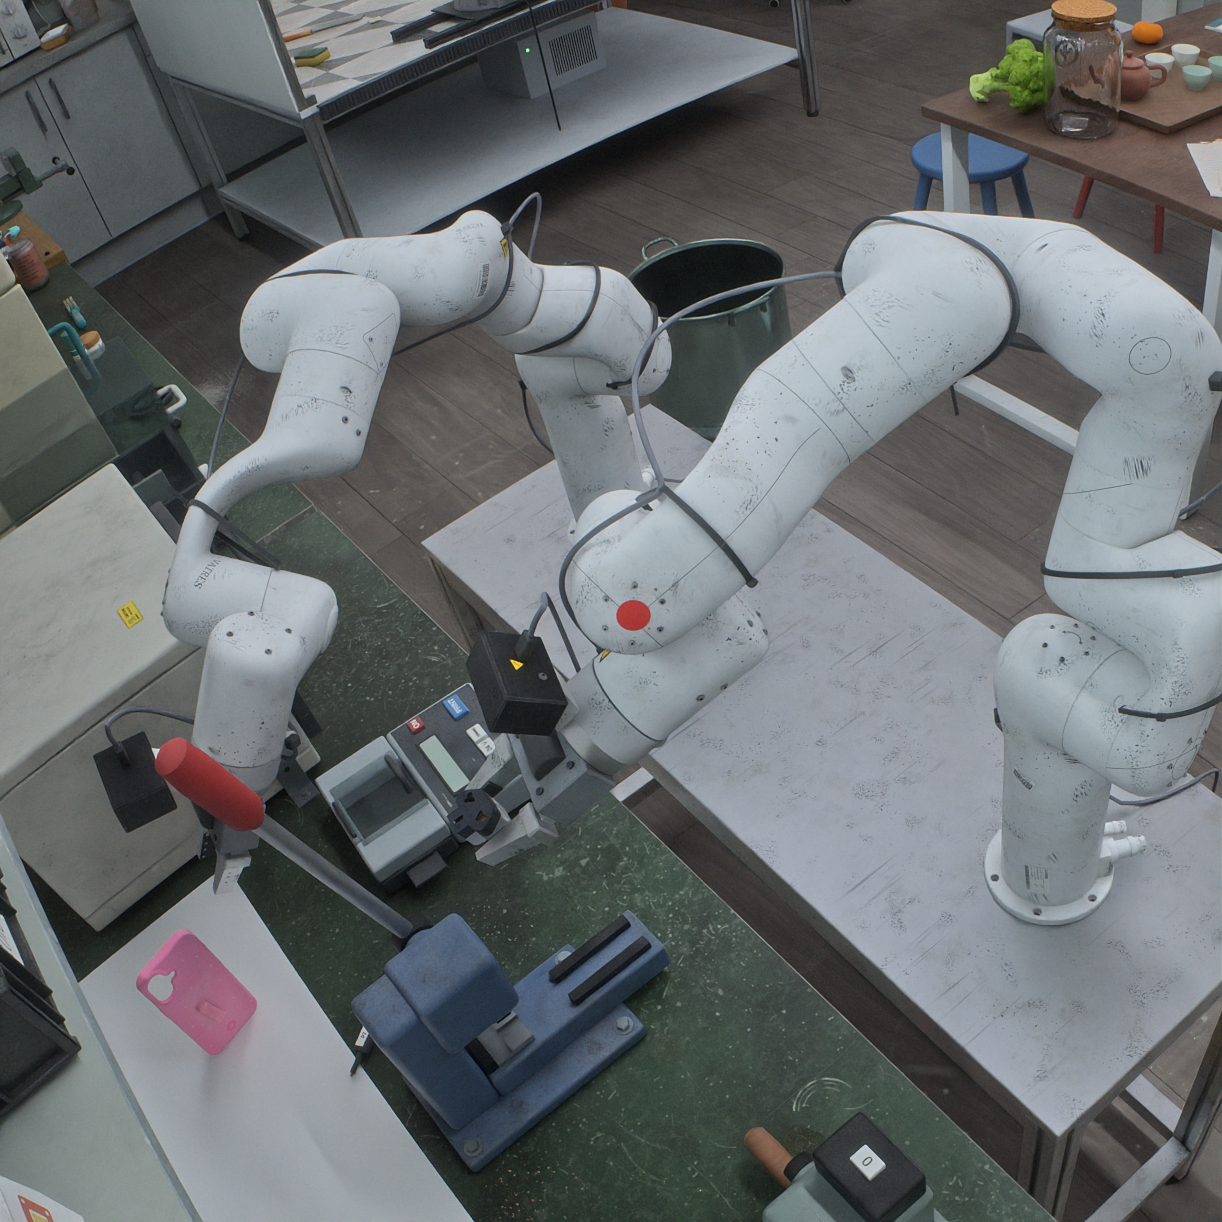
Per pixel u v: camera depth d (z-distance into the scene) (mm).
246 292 3588
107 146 3476
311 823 1340
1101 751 911
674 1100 1132
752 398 703
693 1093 1134
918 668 1336
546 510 1537
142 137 3542
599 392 1264
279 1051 1195
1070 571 855
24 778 1091
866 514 2645
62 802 1141
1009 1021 1118
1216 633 817
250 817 809
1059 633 924
